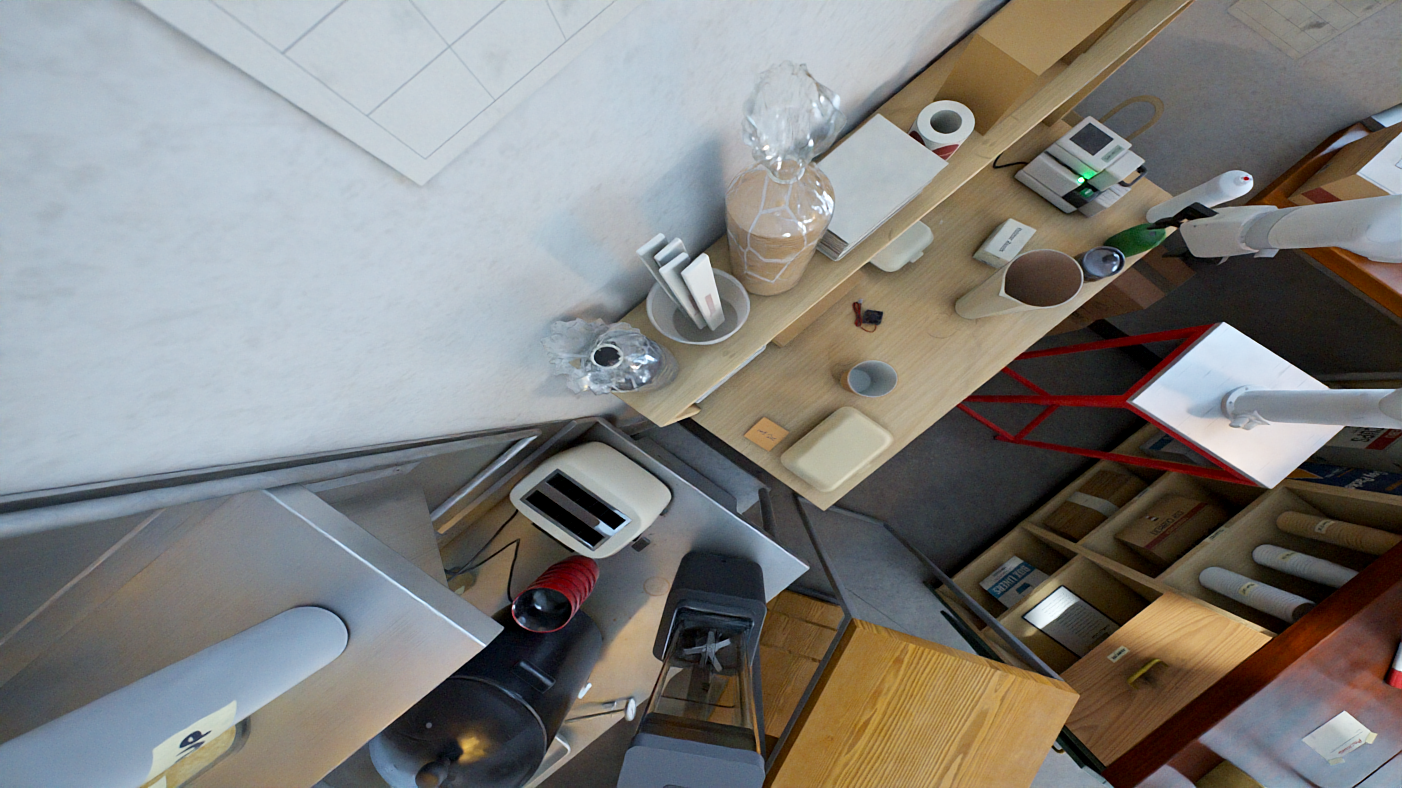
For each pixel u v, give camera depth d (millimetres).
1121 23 448
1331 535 974
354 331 220
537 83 172
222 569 255
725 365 459
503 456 577
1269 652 815
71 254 122
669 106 239
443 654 253
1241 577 1015
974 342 802
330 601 254
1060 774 1706
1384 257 478
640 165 266
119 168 114
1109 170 693
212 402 197
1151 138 962
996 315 727
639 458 813
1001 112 417
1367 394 635
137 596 256
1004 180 798
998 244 760
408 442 364
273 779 256
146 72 103
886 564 1708
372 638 254
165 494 205
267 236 153
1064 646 1300
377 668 254
